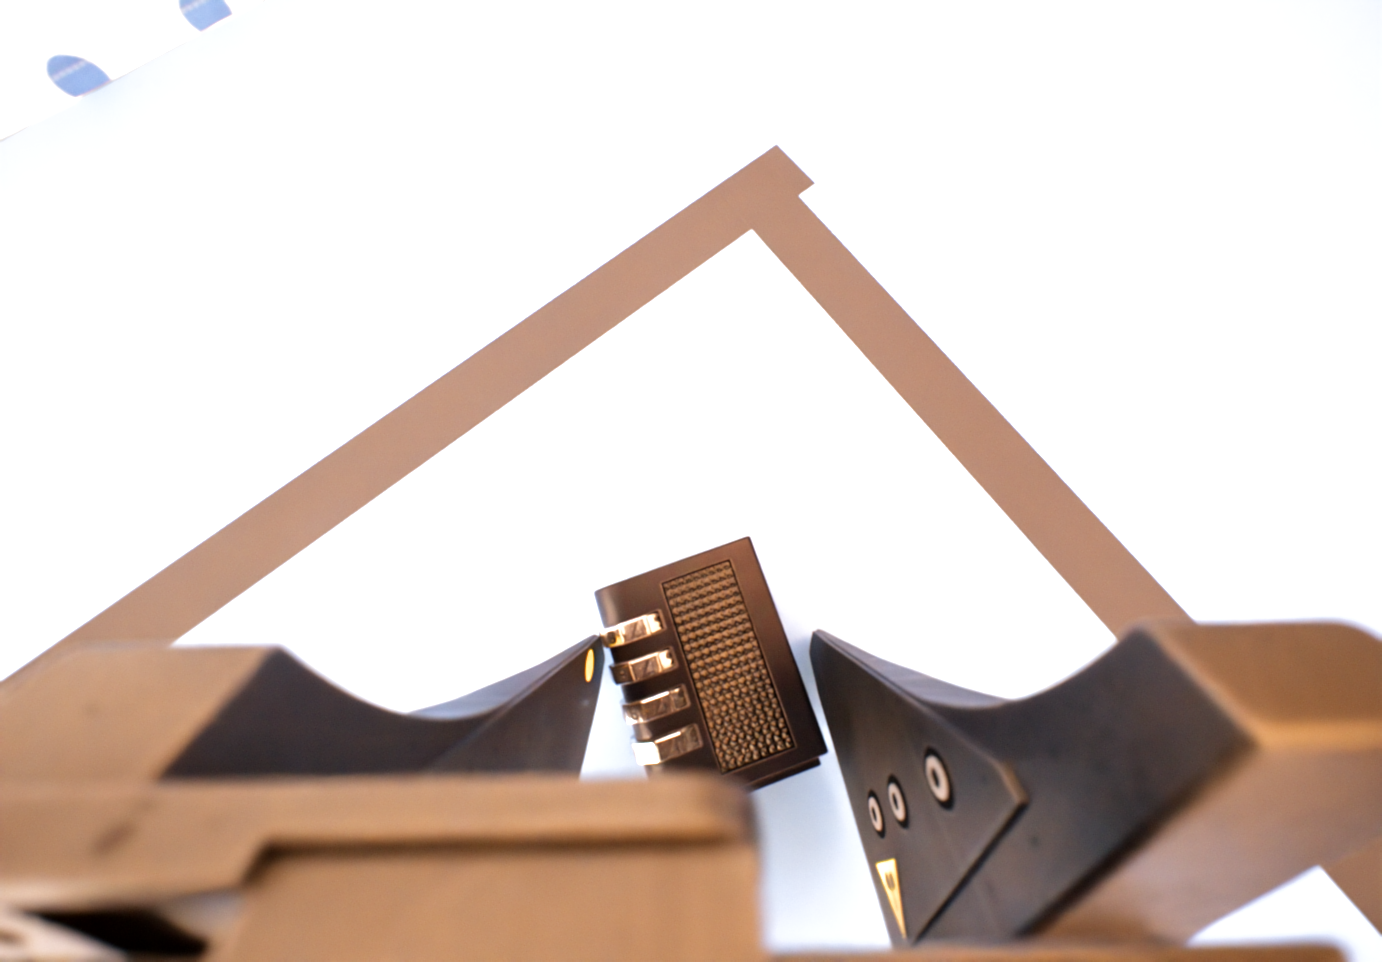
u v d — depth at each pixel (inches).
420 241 7.33
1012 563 6.26
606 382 6.83
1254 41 8.00
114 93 7.96
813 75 7.92
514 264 7.24
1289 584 6.18
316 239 7.36
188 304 7.14
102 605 6.25
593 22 8.19
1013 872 2.30
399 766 2.21
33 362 6.97
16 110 7.67
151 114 7.87
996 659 6.02
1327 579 6.19
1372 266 7.11
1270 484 6.45
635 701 5.19
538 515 6.44
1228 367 6.80
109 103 7.92
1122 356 6.85
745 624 5.31
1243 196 7.38
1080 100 7.78
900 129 7.69
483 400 6.78
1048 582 6.21
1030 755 2.14
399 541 6.39
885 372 6.81
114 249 7.35
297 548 6.37
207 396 6.84
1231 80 7.83
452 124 7.78
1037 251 7.21
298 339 7.01
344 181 7.57
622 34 8.14
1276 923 5.41
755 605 5.32
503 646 6.10
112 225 7.44
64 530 6.45
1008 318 6.99
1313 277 7.08
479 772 2.86
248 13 8.30
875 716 3.83
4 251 7.36
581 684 4.88
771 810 5.69
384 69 8.02
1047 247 7.22
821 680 5.35
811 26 8.14
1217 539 6.30
